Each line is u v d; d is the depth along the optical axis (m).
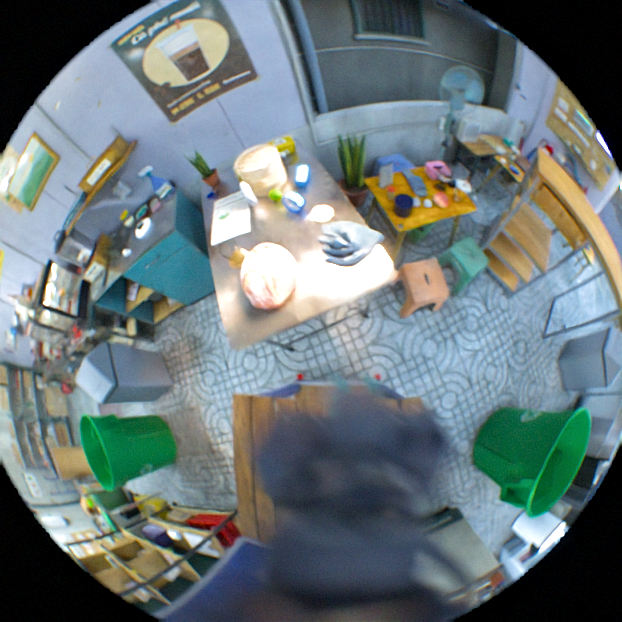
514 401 0.979
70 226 0.610
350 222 0.774
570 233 0.416
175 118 0.680
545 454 0.322
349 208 0.799
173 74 0.423
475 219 1.399
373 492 0.055
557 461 0.337
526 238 0.821
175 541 0.758
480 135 1.183
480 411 1.052
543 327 1.026
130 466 0.870
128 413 1.626
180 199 1.102
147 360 1.447
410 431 0.097
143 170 0.792
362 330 1.393
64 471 0.851
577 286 0.685
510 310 1.161
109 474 0.831
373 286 0.700
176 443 1.438
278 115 0.926
